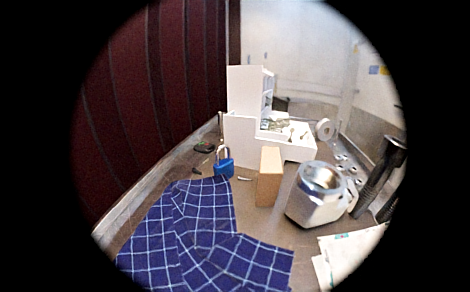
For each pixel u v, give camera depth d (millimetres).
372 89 1079
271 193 173
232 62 2223
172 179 243
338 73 1834
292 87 2203
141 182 207
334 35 1497
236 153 269
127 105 604
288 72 2100
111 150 505
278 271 103
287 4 1426
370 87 1112
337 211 121
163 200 183
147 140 784
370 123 1182
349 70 1648
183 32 827
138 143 731
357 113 1462
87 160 374
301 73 2046
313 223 129
